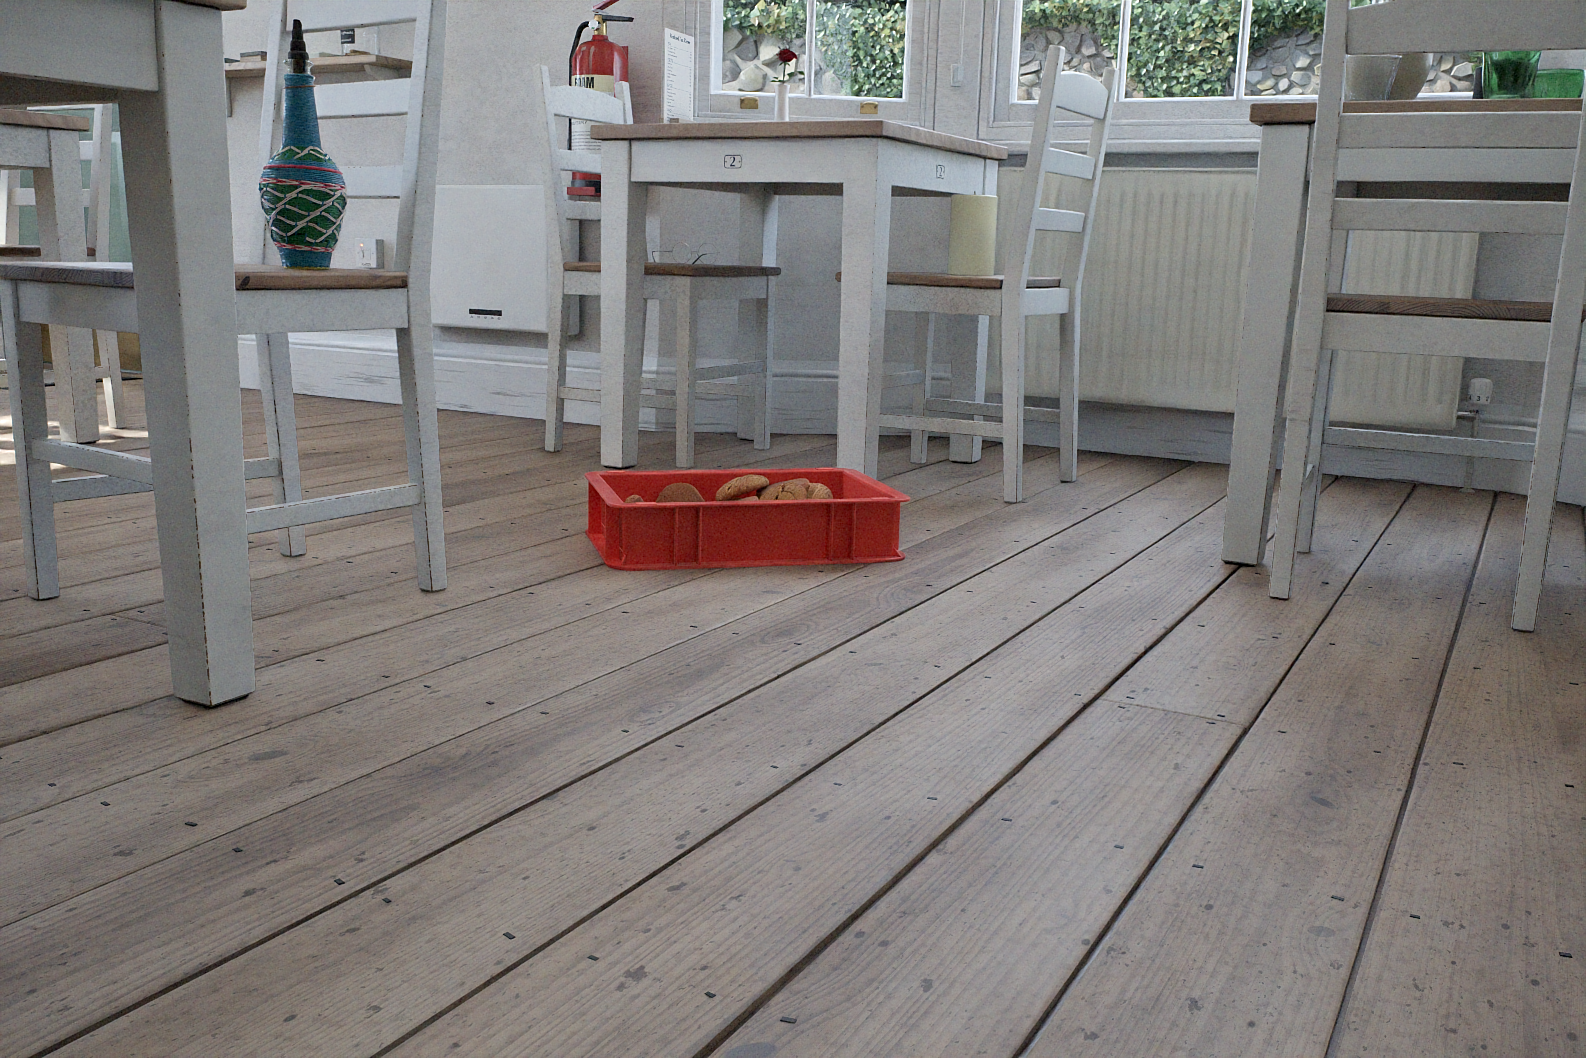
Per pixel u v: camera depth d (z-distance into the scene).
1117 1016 0.937
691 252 3.446
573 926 1.047
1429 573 2.328
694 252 3.715
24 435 1.842
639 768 1.356
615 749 1.406
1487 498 3.115
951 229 3.013
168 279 1.380
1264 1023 0.933
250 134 4.362
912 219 3.757
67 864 1.111
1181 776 1.378
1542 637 1.943
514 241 3.838
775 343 3.789
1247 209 3.292
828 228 3.739
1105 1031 0.919
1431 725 1.558
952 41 3.655
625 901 1.081
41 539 1.880
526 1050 0.876
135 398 4.194
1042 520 2.692
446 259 3.966
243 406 4.075
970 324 3.303
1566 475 3.074
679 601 1.996
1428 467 3.279
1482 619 2.034
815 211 3.726
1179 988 0.975
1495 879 1.164
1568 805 1.332
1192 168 3.330
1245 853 1.202
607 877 1.121
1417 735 1.519
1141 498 2.973
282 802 1.249
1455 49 1.869
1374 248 3.168
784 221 3.723
